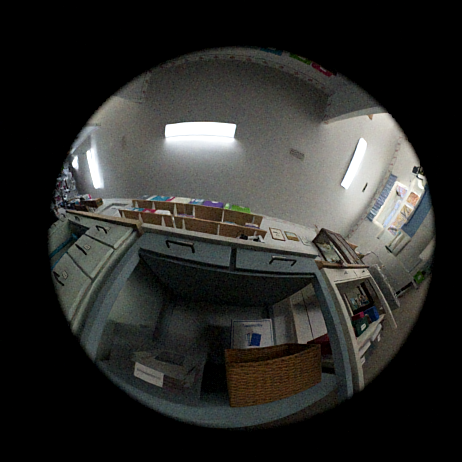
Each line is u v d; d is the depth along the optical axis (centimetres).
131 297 26.2
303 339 50.7
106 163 80.8
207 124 89.1
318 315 67.3
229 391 8.3
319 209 186.2
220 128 95.3
